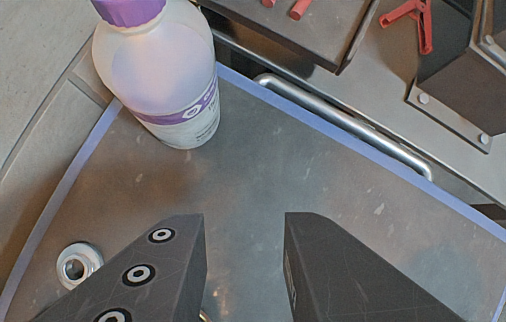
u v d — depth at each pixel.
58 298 0.203
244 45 0.345
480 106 0.309
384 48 0.362
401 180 0.243
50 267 0.206
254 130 0.240
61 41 0.181
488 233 0.242
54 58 0.183
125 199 0.221
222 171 0.232
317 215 0.093
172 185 0.226
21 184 0.211
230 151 0.235
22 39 0.149
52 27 0.167
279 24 0.283
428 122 0.348
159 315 0.053
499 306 0.233
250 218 0.227
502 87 0.265
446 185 1.295
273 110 0.245
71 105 0.227
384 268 0.066
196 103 0.148
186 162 0.230
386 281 0.061
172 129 0.170
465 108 0.328
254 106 0.244
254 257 0.222
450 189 1.293
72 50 0.195
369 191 0.239
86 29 0.197
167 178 0.227
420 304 0.054
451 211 0.242
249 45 0.345
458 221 0.241
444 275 0.231
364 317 0.052
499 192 0.340
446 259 0.234
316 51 0.281
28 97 0.178
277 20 0.284
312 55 0.286
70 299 0.055
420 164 0.338
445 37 0.376
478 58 0.253
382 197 0.239
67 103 0.221
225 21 0.349
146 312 0.053
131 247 0.075
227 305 0.213
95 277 0.063
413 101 0.342
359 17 0.294
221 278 0.217
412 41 0.369
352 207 0.235
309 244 0.077
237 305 0.214
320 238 0.079
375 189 0.240
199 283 0.083
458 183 1.303
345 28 0.289
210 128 0.208
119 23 0.093
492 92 0.280
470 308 0.227
